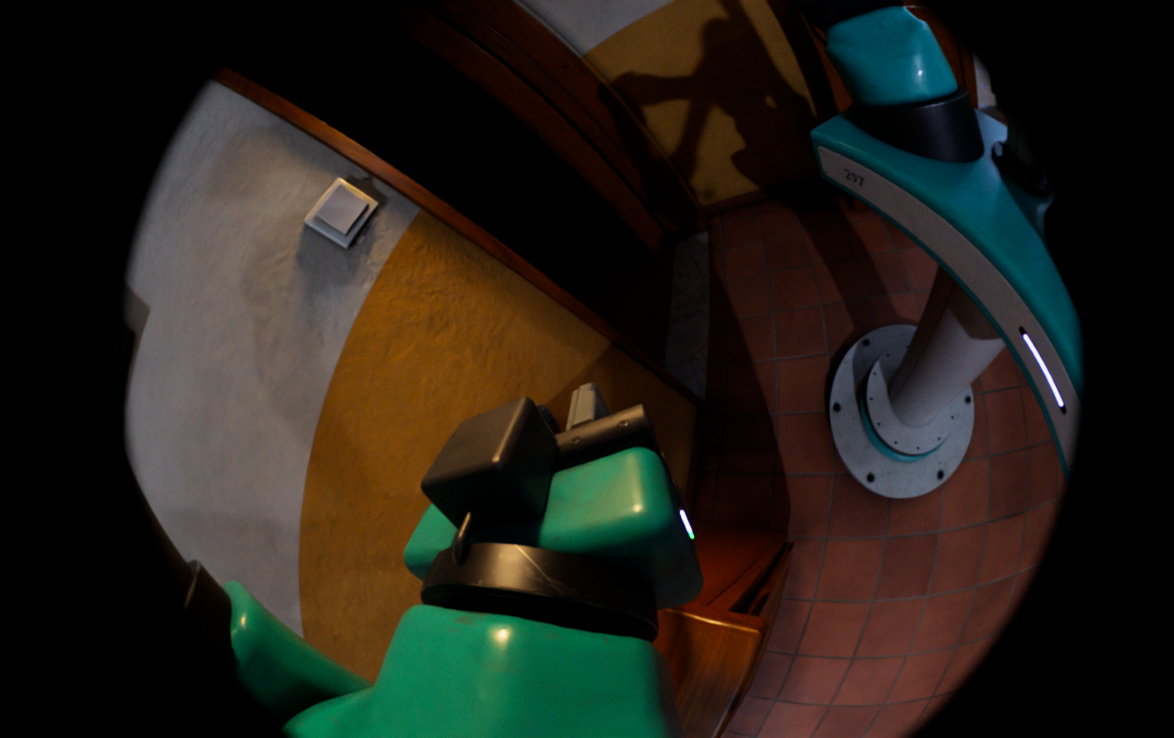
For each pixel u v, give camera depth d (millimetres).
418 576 70
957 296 171
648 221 1393
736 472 885
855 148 175
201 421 102
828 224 942
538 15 559
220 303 130
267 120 118
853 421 651
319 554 195
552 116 916
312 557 186
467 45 584
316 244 236
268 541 144
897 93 90
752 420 922
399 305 333
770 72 624
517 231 1637
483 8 458
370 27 363
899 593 346
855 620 399
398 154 1085
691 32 573
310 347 236
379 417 300
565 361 560
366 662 174
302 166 196
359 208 269
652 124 1017
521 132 999
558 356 547
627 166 1142
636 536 57
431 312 369
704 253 1358
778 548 434
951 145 76
